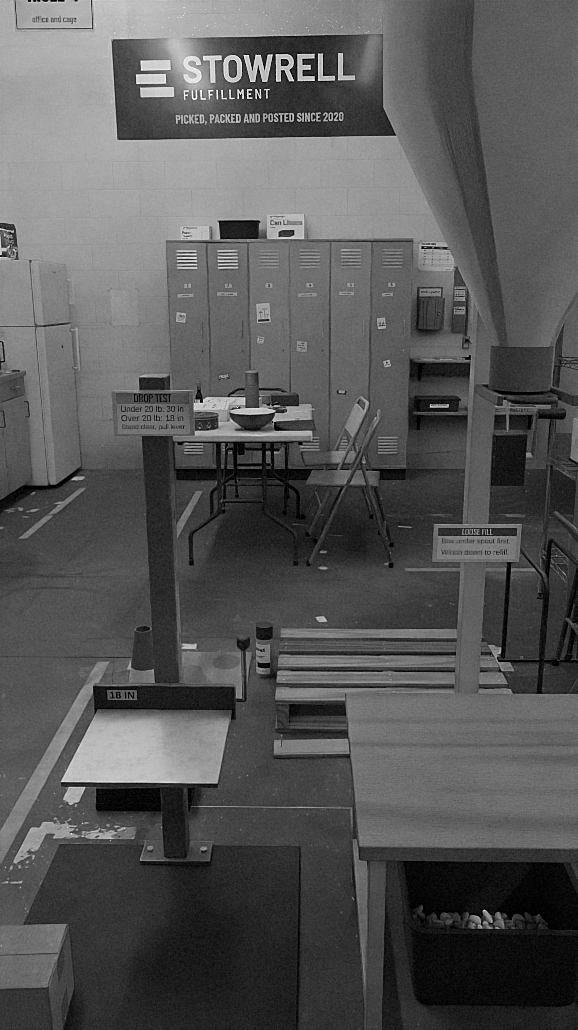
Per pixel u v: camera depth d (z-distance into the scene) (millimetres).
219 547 4722
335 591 4008
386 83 1367
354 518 5324
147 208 6352
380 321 6084
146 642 2286
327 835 2194
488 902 1887
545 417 1803
